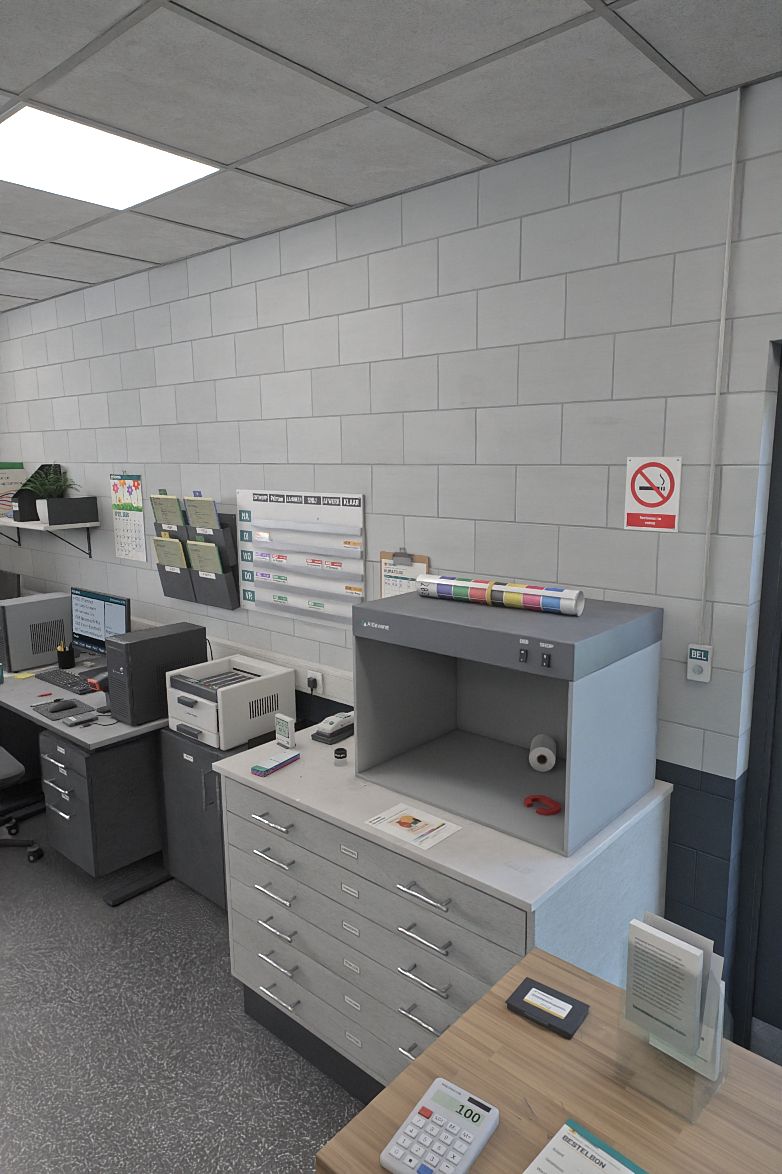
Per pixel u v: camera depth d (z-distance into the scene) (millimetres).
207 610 3617
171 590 3699
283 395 3045
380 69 1710
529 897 1638
